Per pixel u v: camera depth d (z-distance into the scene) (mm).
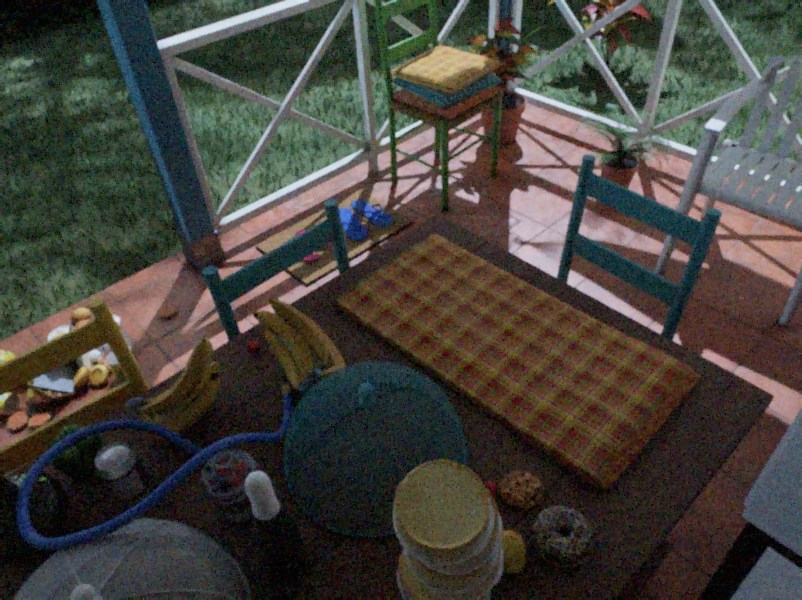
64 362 1292
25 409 2250
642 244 2757
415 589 885
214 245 2772
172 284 2728
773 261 2626
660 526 1022
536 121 3655
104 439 1212
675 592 1663
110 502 1109
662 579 1689
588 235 2826
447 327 1359
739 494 1859
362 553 1016
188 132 2480
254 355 1355
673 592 1663
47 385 2222
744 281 2545
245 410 1245
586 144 3427
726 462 1940
